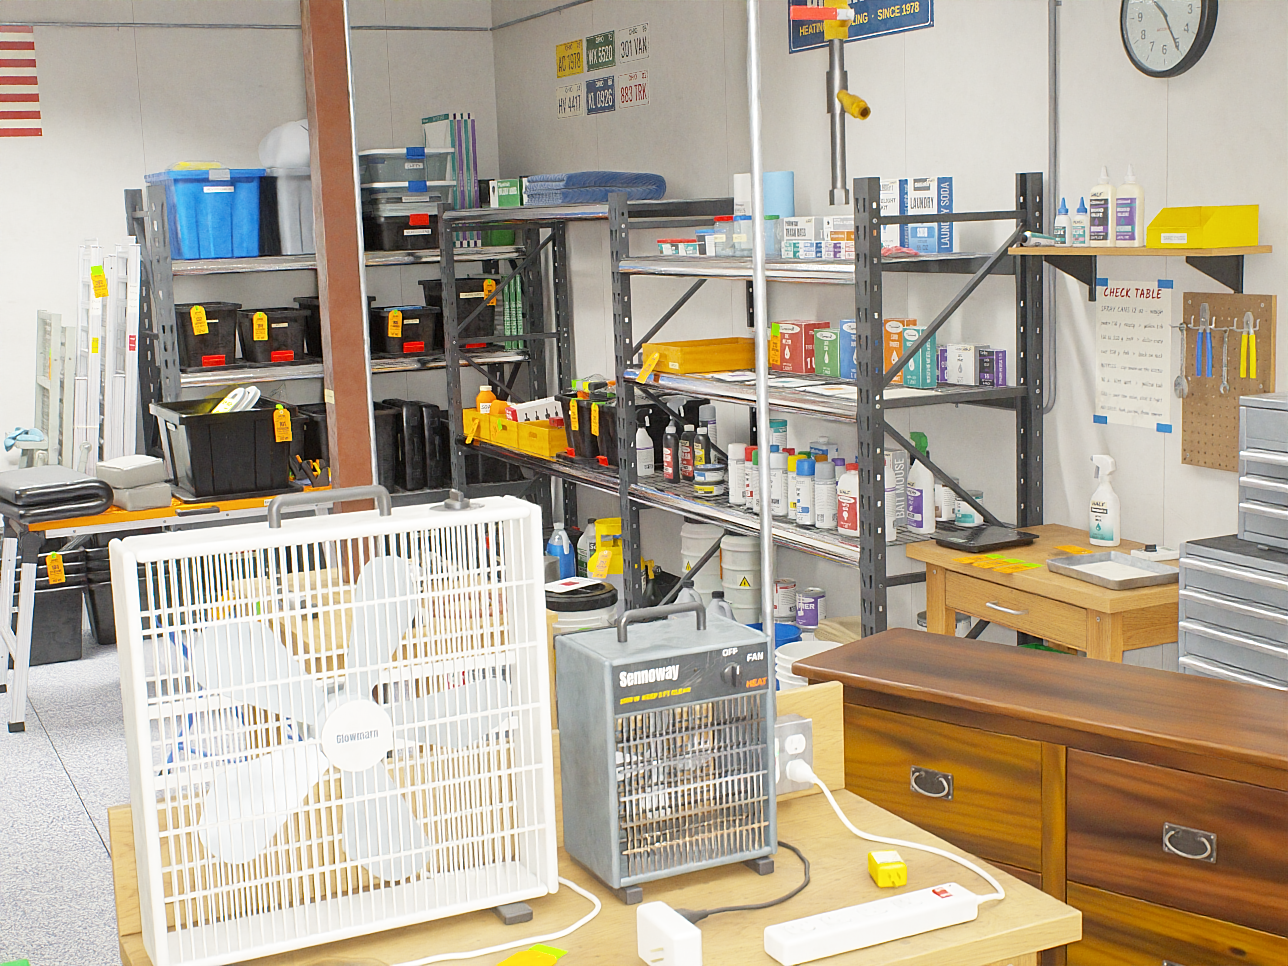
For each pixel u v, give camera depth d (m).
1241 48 4.364
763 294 2.513
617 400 6.437
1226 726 2.900
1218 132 4.462
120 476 6.359
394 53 8.667
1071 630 4.397
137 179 8.206
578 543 7.989
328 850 2.358
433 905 2.238
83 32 8.021
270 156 8.136
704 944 2.161
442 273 8.042
